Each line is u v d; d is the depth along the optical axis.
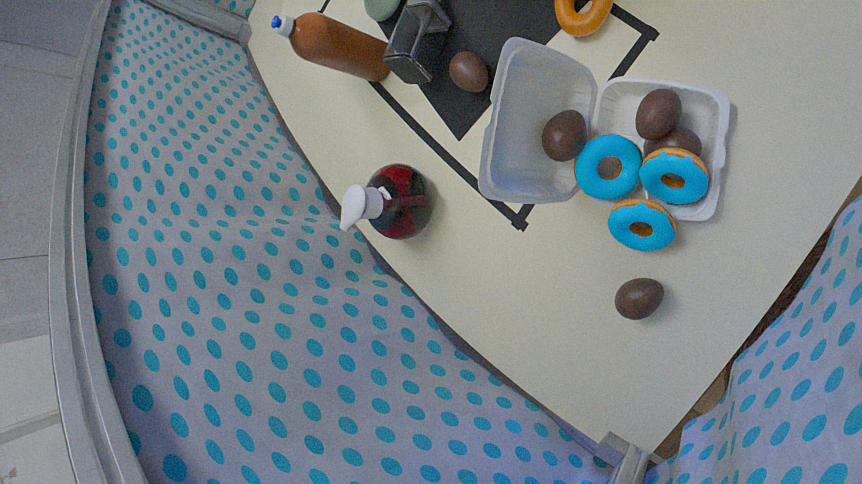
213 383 0.133
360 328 0.458
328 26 0.488
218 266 0.271
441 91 0.655
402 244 0.632
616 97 0.646
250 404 0.181
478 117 0.650
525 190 0.509
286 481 0.143
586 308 0.621
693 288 0.624
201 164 0.334
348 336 0.426
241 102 0.552
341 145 0.651
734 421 0.450
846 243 0.541
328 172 0.646
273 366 0.264
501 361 0.612
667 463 0.579
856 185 1.353
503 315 0.620
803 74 0.654
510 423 0.524
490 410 0.525
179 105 0.319
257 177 0.477
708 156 0.636
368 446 0.305
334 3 0.683
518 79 0.503
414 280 0.626
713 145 0.621
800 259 0.626
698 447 0.509
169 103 0.281
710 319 0.618
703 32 0.662
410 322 0.562
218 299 0.240
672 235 0.581
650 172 0.565
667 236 0.577
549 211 0.637
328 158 0.649
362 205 0.482
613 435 0.591
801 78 0.653
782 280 0.623
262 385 0.224
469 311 0.621
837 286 0.496
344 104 0.659
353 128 0.654
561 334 0.617
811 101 0.650
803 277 1.326
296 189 0.571
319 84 0.665
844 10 0.664
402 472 0.309
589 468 0.554
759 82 0.653
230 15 0.607
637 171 0.603
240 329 0.246
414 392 0.452
